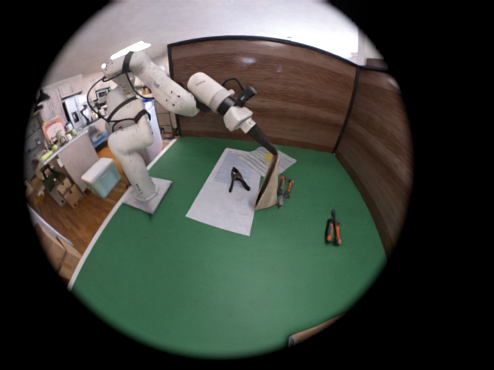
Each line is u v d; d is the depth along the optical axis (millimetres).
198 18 1307
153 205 497
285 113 758
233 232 422
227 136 961
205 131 973
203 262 337
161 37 1915
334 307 140
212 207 509
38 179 1260
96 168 1440
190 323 178
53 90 1335
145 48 2394
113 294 197
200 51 619
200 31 1927
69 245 686
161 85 300
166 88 299
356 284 163
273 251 353
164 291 251
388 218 237
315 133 776
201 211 494
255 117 827
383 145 323
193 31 1888
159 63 3896
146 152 1875
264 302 224
